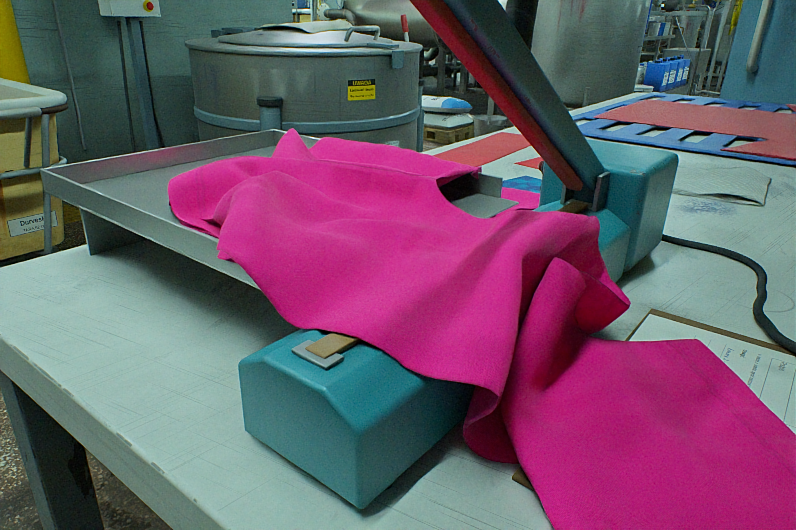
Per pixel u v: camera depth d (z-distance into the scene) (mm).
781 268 538
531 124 369
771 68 1615
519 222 383
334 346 277
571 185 461
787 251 577
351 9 6570
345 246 359
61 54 3161
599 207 485
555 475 272
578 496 262
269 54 2649
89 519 564
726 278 516
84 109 3324
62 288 472
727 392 351
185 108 3799
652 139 1020
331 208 429
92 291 468
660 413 321
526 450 285
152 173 554
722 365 378
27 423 492
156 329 416
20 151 1882
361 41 2940
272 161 469
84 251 541
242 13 3936
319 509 271
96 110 3376
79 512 553
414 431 282
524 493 283
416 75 3156
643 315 450
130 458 313
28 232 1988
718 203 717
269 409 285
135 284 481
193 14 3672
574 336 378
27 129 1754
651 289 492
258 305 452
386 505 274
